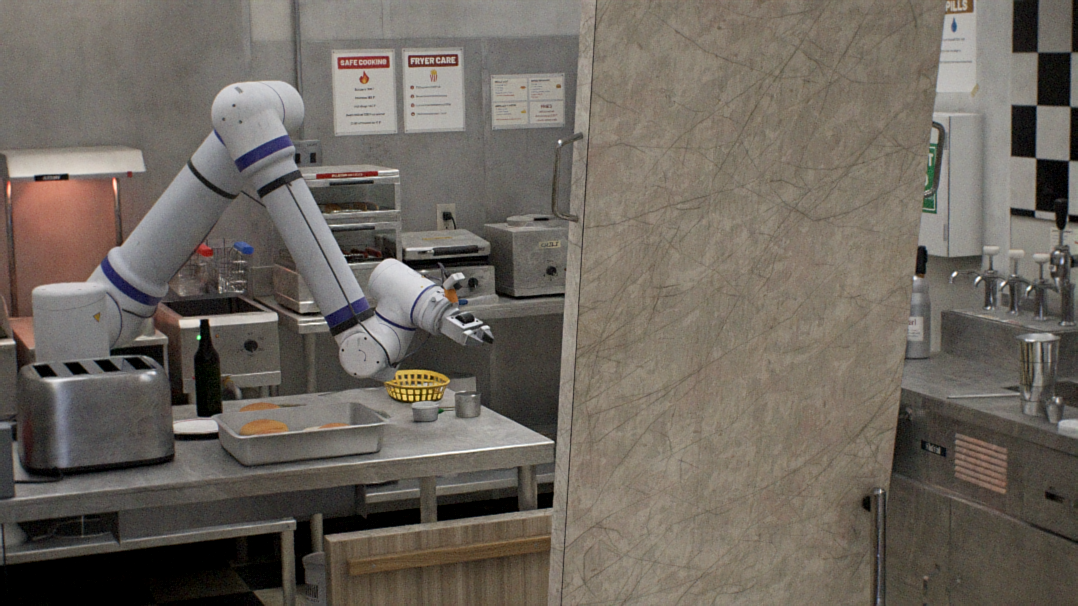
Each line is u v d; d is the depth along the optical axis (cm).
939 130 252.5
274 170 390.1
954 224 523.4
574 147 235.4
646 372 244.7
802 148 242.9
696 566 257.7
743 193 241.7
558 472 248.7
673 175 237.0
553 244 604.7
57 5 590.8
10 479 347.0
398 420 411.7
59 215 599.1
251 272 624.3
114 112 601.6
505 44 648.9
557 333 669.9
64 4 591.6
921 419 455.4
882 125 246.4
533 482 389.1
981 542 431.5
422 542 372.4
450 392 443.7
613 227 236.1
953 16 532.8
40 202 596.4
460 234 617.1
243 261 576.1
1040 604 412.1
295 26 617.9
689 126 235.6
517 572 381.1
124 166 560.1
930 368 484.1
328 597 369.4
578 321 238.5
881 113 245.8
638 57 229.9
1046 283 470.9
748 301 247.2
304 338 574.7
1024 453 413.6
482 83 647.3
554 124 659.1
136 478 361.0
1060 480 402.2
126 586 603.9
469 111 647.0
